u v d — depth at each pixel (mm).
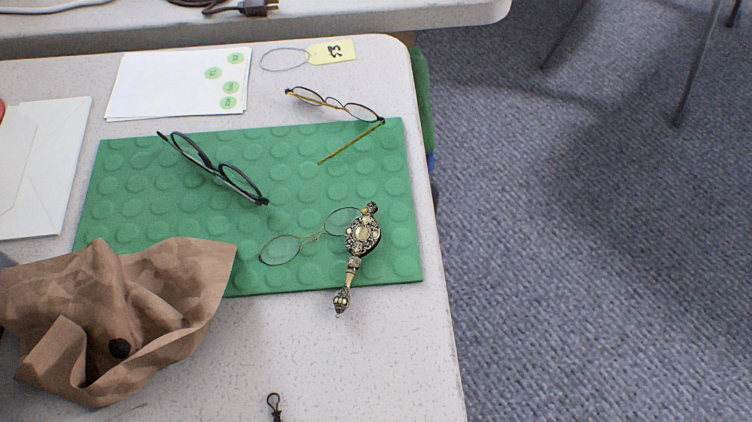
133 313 435
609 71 1602
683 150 1437
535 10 1760
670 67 1602
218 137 543
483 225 1333
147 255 462
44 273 417
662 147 1444
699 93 1543
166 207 499
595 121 1500
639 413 1088
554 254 1284
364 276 455
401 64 597
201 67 602
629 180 1391
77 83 597
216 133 546
